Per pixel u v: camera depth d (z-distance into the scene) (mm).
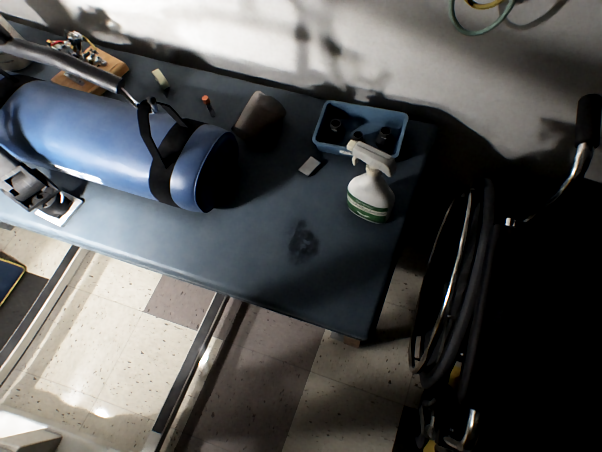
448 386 838
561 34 838
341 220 1035
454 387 1375
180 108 1199
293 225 1038
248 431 1362
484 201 1016
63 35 1423
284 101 1186
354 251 1002
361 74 1115
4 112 1019
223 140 980
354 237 1016
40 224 1083
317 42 1063
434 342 974
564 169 1202
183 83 1233
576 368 857
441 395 848
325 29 1016
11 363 1389
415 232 1589
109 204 1092
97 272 1605
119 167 965
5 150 976
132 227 1063
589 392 840
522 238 891
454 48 945
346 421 1356
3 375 1379
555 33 839
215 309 1389
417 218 1610
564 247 871
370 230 1020
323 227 1031
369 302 953
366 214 993
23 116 1012
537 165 1224
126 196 1098
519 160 1229
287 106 1179
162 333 1501
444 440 834
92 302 1561
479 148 1238
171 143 954
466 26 885
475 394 691
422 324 1457
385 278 974
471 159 1300
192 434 1369
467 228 979
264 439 1350
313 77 1190
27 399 1446
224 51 1216
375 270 981
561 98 977
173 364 1457
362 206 964
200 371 1442
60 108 1013
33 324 1414
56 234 1075
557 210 750
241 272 999
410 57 1009
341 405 1375
